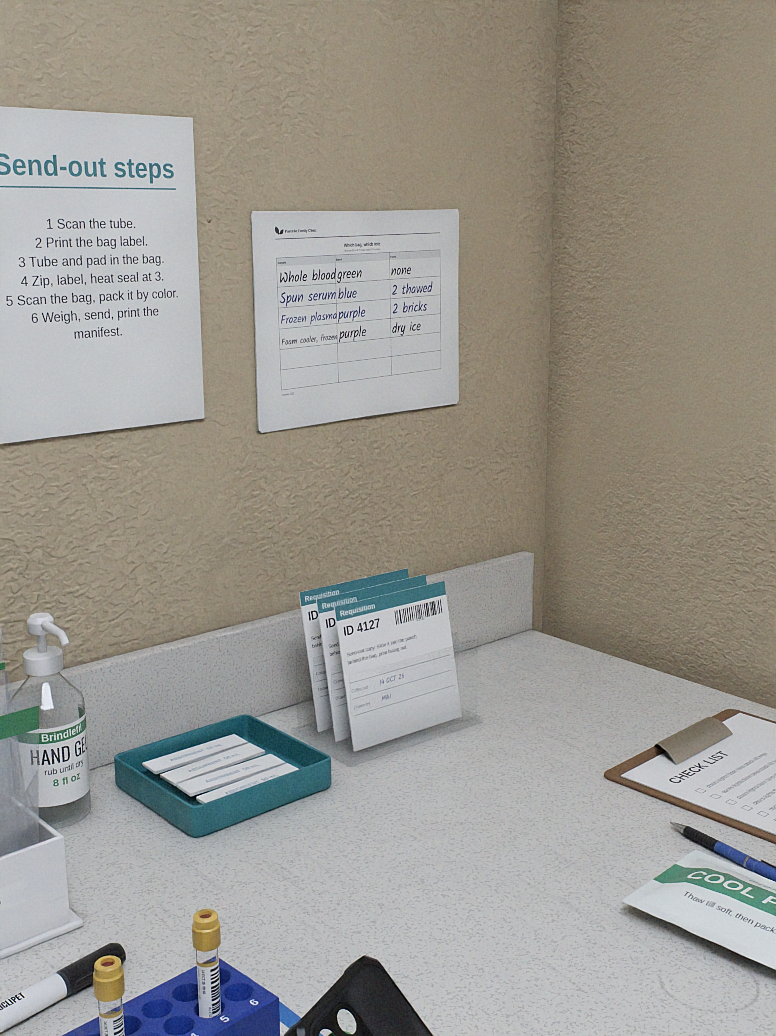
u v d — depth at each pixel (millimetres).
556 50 1439
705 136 1308
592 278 1451
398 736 1221
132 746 1190
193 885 963
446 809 1085
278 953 874
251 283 1214
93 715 1156
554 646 1497
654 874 977
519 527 1539
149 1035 711
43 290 1068
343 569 1358
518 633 1544
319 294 1266
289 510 1294
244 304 1213
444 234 1366
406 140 1313
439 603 1257
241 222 1194
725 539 1368
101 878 974
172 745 1166
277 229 1218
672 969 854
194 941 717
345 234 1275
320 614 1204
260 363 1232
